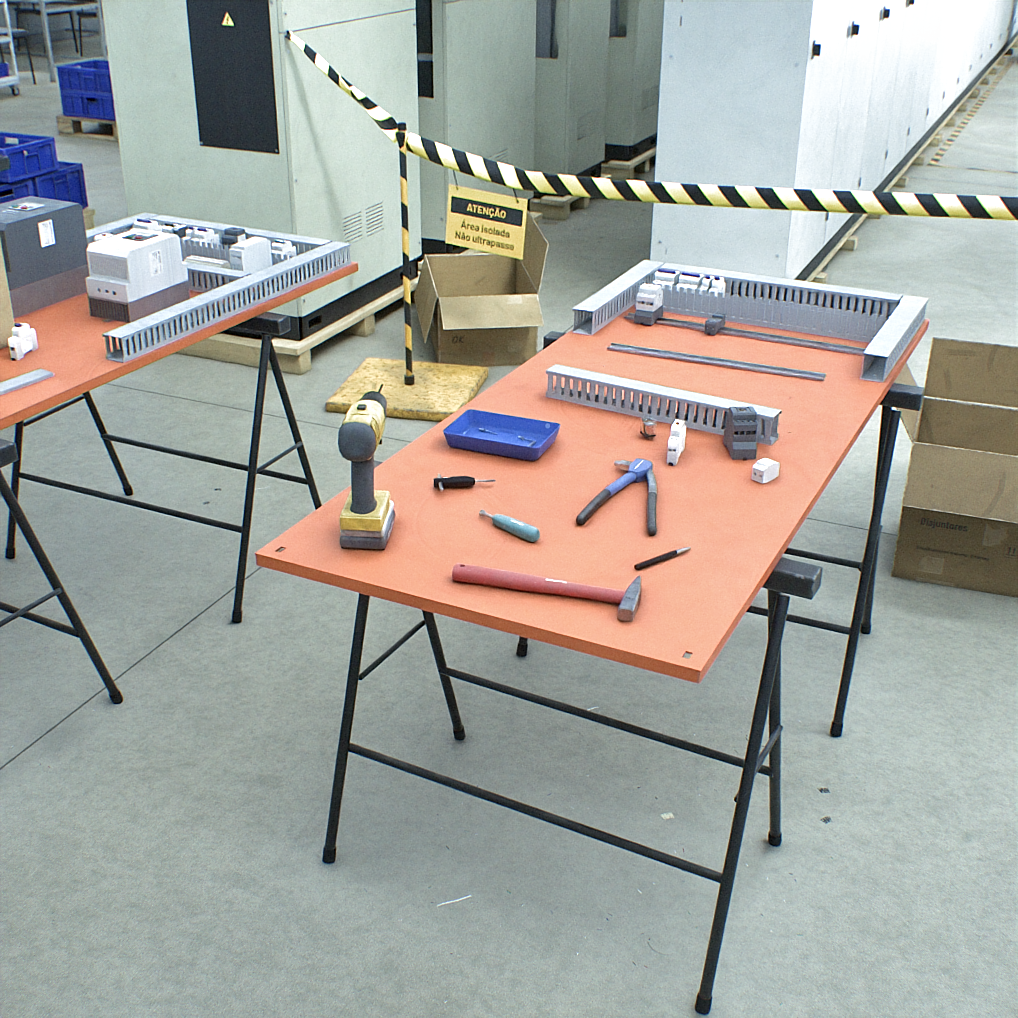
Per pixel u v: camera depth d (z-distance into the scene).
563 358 2.953
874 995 2.315
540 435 2.534
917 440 3.861
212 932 2.442
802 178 5.426
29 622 3.435
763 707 2.167
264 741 2.975
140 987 2.321
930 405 3.804
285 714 3.070
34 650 3.313
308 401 4.862
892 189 8.137
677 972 2.361
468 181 6.168
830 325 3.130
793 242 5.505
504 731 3.015
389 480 2.362
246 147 4.844
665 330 3.136
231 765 2.895
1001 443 3.777
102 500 4.095
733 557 2.106
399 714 3.073
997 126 10.155
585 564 2.082
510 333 5.164
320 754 2.933
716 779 2.861
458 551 2.119
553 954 2.398
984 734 3.016
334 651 3.317
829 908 2.508
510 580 1.996
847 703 3.124
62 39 14.674
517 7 6.299
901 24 7.030
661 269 3.335
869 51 6.298
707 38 5.212
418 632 3.402
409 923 2.466
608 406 2.669
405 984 2.331
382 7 5.165
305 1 4.677
